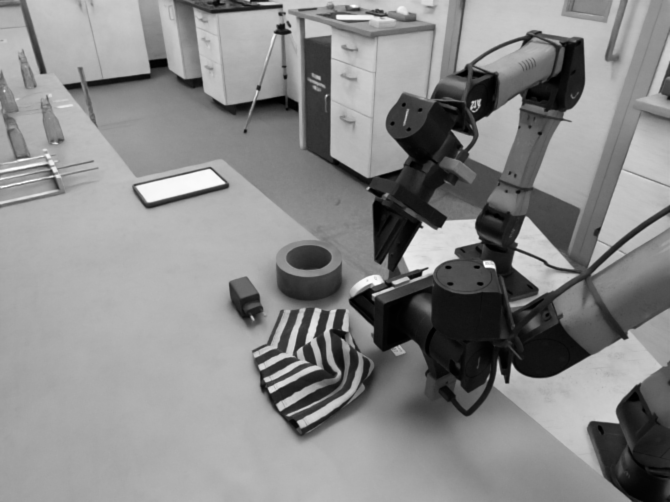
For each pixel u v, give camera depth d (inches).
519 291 38.37
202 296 32.76
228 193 44.99
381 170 119.31
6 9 157.12
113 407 25.29
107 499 21.30
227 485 21.89
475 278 19.67
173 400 25.70
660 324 63.55
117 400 25.65
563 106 33.47
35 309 31.48
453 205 115.00
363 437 24.00
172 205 42.99
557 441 23.95
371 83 106.46
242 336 29.68
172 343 29.12
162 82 196.83
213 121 160.12
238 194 44.85
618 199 63.29
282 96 174.22
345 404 25.01
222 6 151.36
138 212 41.91
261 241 38.40
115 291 33.08
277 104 175.47
